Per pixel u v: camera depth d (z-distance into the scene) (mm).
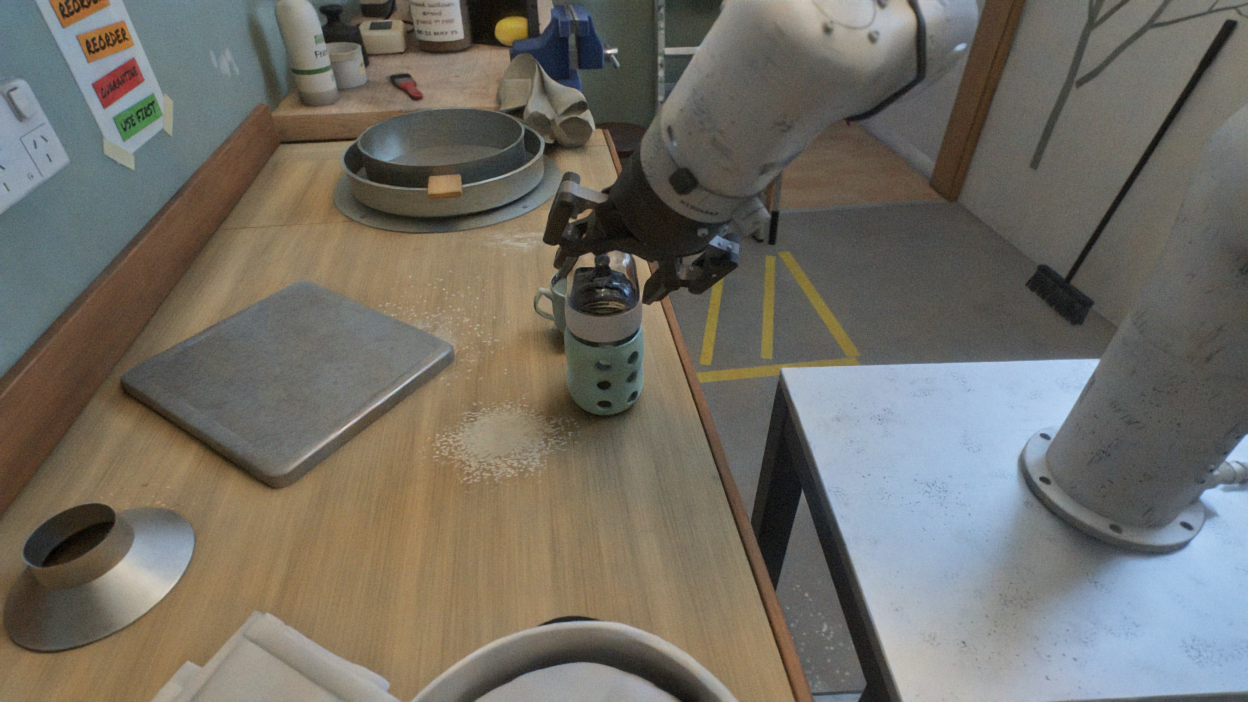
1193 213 395
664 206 375
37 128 546
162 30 813
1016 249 2591
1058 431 525
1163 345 415
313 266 797
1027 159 2502
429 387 621
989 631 427
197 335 659
